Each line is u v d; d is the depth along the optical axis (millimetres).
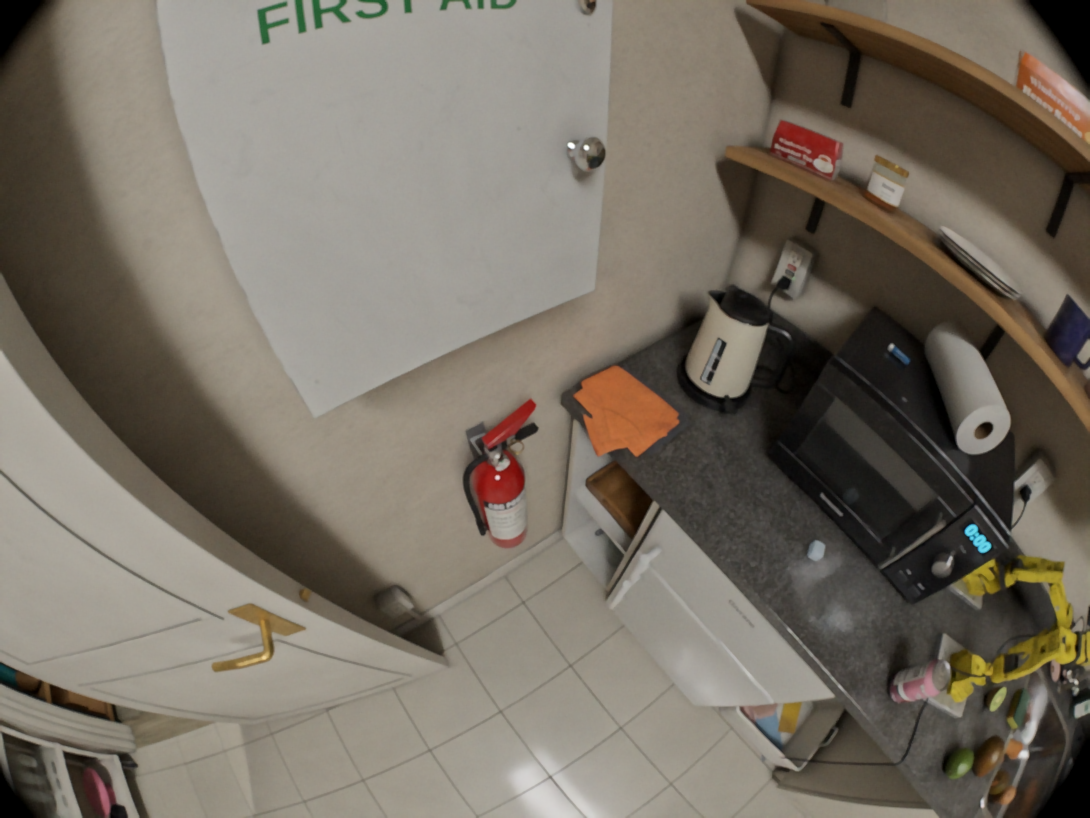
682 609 832
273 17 115
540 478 1072
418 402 623
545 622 1331
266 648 382
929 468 385
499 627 1320
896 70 315
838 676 419
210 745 840
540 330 687
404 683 1148
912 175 425
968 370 362
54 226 139
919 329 564
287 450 513
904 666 392
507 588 1420
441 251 317
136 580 245
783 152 544
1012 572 327
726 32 418
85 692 315
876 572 523
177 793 614
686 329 969
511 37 210
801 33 407
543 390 811
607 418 764
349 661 703
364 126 208
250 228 206
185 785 661
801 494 648
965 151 292
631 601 1100
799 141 504
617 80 419
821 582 532
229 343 365
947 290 468
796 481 649
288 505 577
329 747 964
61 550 168
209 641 396
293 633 478
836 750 684
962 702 282
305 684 727
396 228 279
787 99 562
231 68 124
